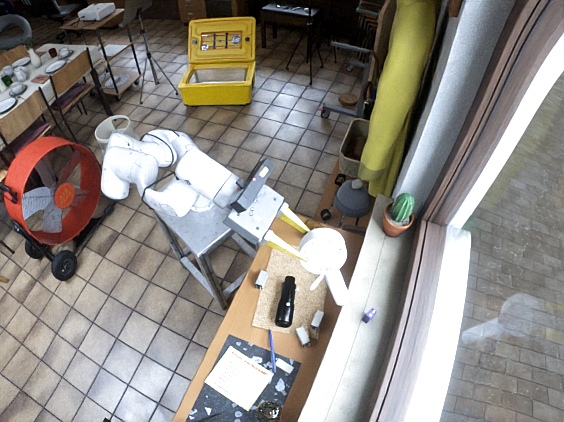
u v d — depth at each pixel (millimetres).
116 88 2839
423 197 953
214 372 854
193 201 730
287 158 2476
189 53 2822
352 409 688
